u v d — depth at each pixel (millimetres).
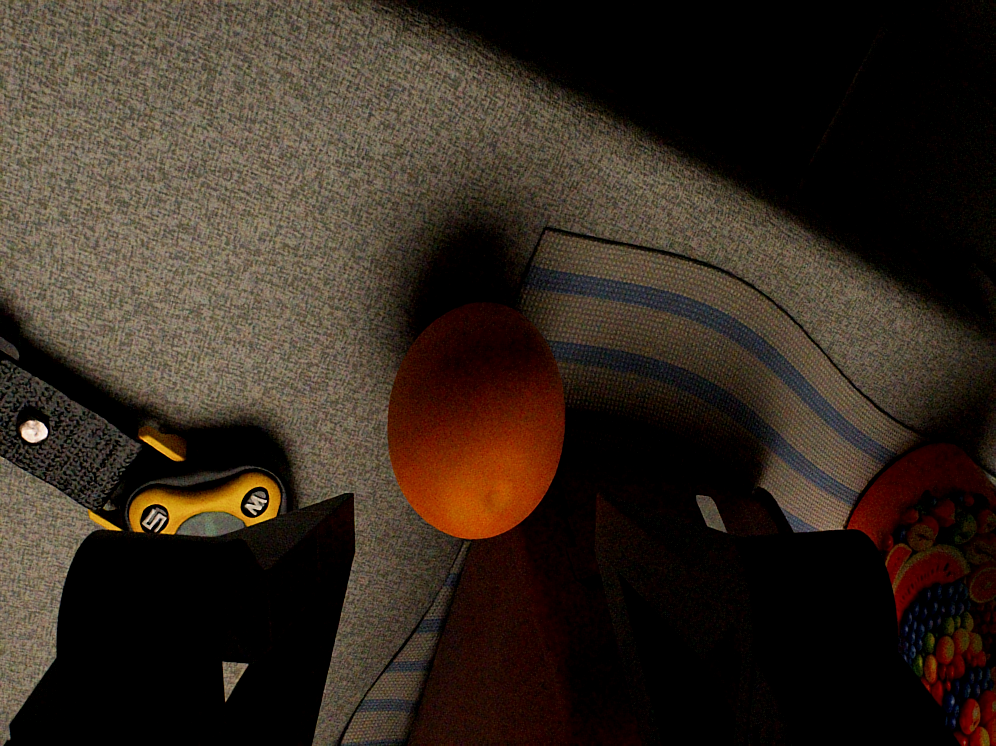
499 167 236
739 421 309
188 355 238
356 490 277
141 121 204
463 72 221
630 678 157
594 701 220
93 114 200
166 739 89
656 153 250
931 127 1079
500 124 230
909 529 325
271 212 225
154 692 95
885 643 106
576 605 238
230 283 231
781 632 105
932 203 1058
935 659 301
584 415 287
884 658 105
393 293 246
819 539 112
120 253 219
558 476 275
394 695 329
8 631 267
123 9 191
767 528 308
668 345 282
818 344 302
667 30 1196
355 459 271
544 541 253
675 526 150
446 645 300
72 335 225
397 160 227
